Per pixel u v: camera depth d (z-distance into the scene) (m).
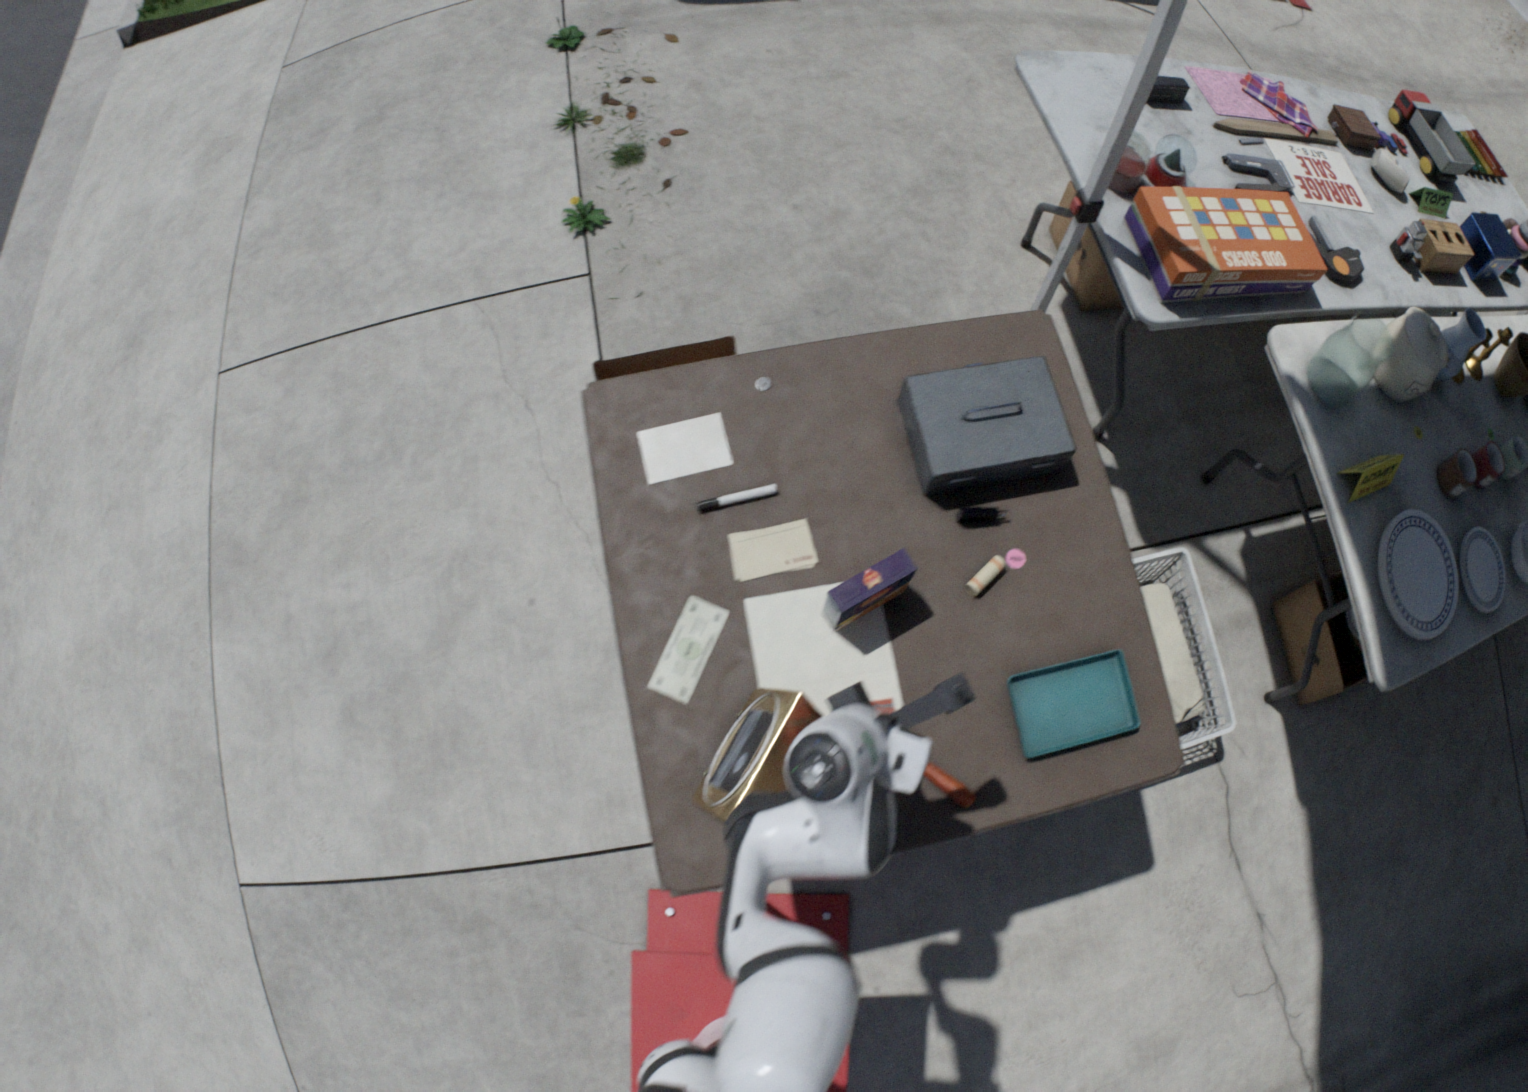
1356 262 1.608
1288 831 1.994
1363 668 2.111
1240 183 1.669
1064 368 1.570
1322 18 3.052
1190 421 2.330
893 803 0.967
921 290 2.437
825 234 2.491
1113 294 2.353
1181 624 2.162
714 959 1.318
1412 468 1.498
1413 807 1.988
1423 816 1.977
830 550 1.469
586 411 1.541
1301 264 1.506
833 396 1.549
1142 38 2.827
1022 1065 1.841
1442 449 1.515
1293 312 1.604
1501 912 1.855
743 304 2.419
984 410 1.423
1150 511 2.251
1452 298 1.646
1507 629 2.140
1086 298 2.366
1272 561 2.211
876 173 2.561
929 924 1.955
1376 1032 1.775
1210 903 1.948
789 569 1.457
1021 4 2.849
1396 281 1.644
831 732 0.915
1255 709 2.094
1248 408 2.346
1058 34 2.799
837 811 0.904
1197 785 2.040
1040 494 1.498
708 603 1.442
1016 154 2.598
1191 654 2.139
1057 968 1.915
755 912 0.834
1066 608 1.441
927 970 1.922
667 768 1.366
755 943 0.778
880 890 1.980
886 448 1.521
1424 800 1.991
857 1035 1.876
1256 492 2.270
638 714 1.390
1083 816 2.025
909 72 2.702
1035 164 2.588
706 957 1.319
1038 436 1.435
